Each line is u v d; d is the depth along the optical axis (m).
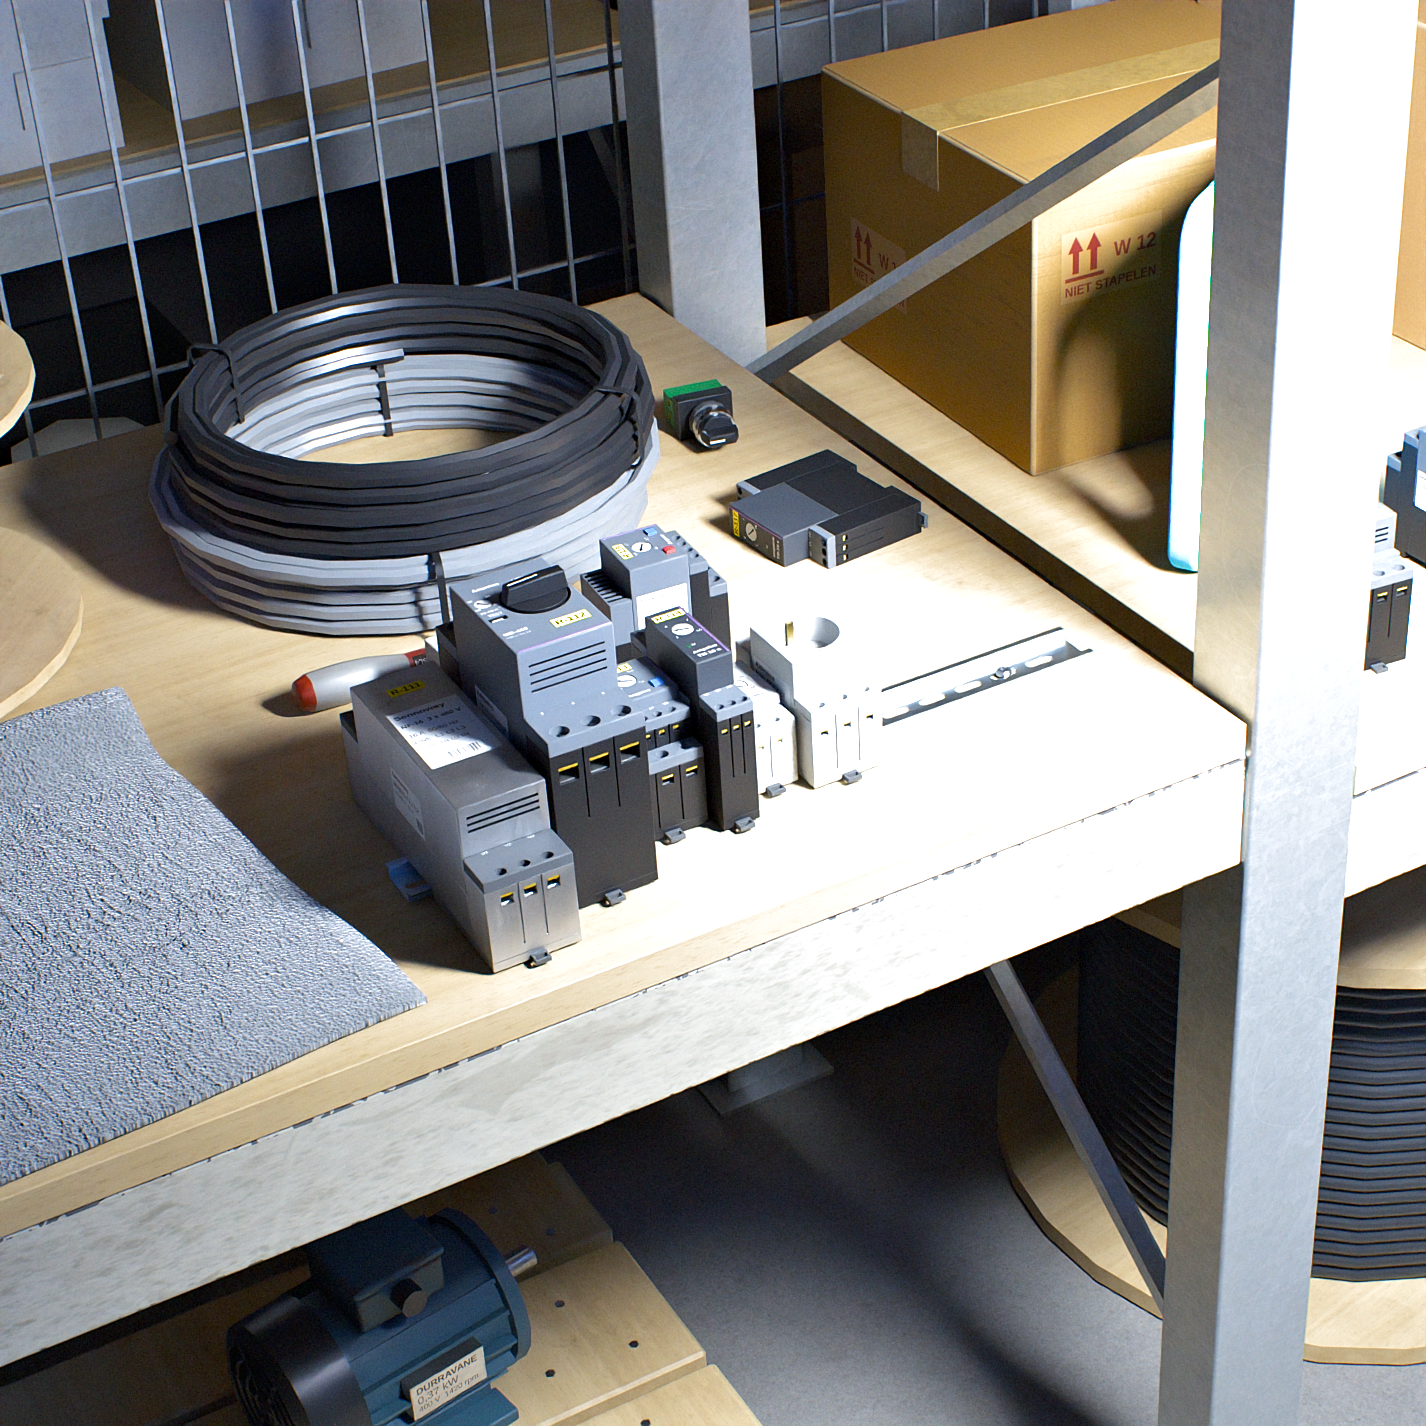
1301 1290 1.790
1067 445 1.903
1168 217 1.850
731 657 1.417
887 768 1.489
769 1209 2.323
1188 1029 1.676
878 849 1.424
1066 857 1.484
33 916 1.398
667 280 2.023
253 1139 1.285
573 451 1.643
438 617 1.635
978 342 1.915
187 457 1.682
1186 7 2.084
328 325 1.823
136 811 1.472
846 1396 2.135
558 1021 1.349
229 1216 1.301
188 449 1.683
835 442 1.833
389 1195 1.347
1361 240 1.376
